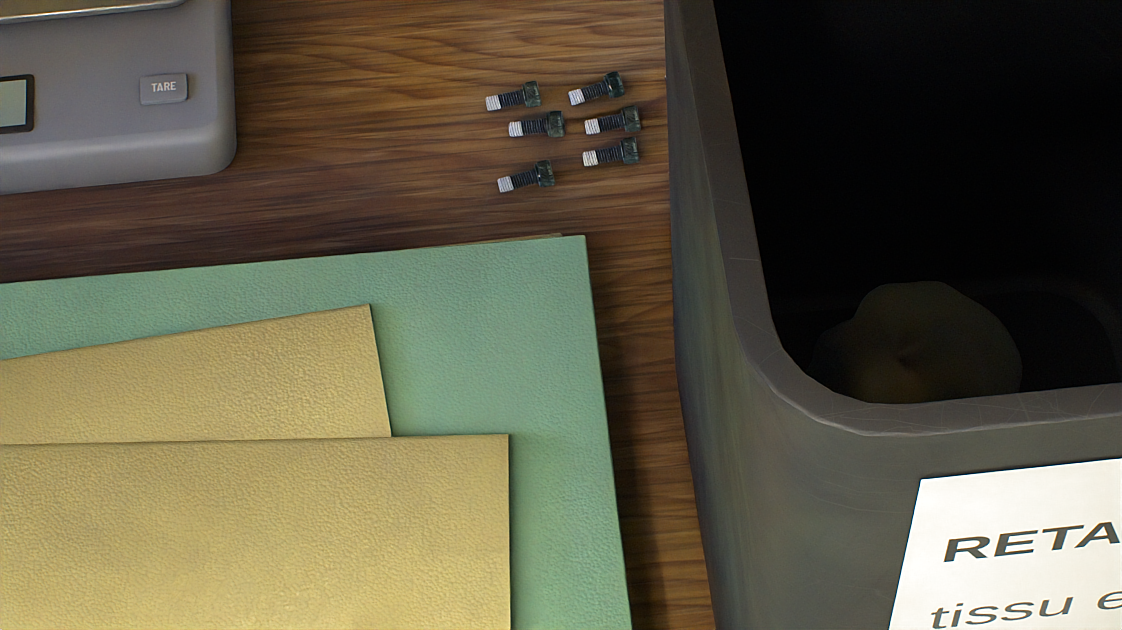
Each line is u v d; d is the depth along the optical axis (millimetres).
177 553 898
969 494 650
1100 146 938
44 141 1007
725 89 670
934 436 613
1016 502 656
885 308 913
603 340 989
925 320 912
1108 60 904
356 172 1034
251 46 1071
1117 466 647
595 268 1008
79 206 1026
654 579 932
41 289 968
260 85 1060
